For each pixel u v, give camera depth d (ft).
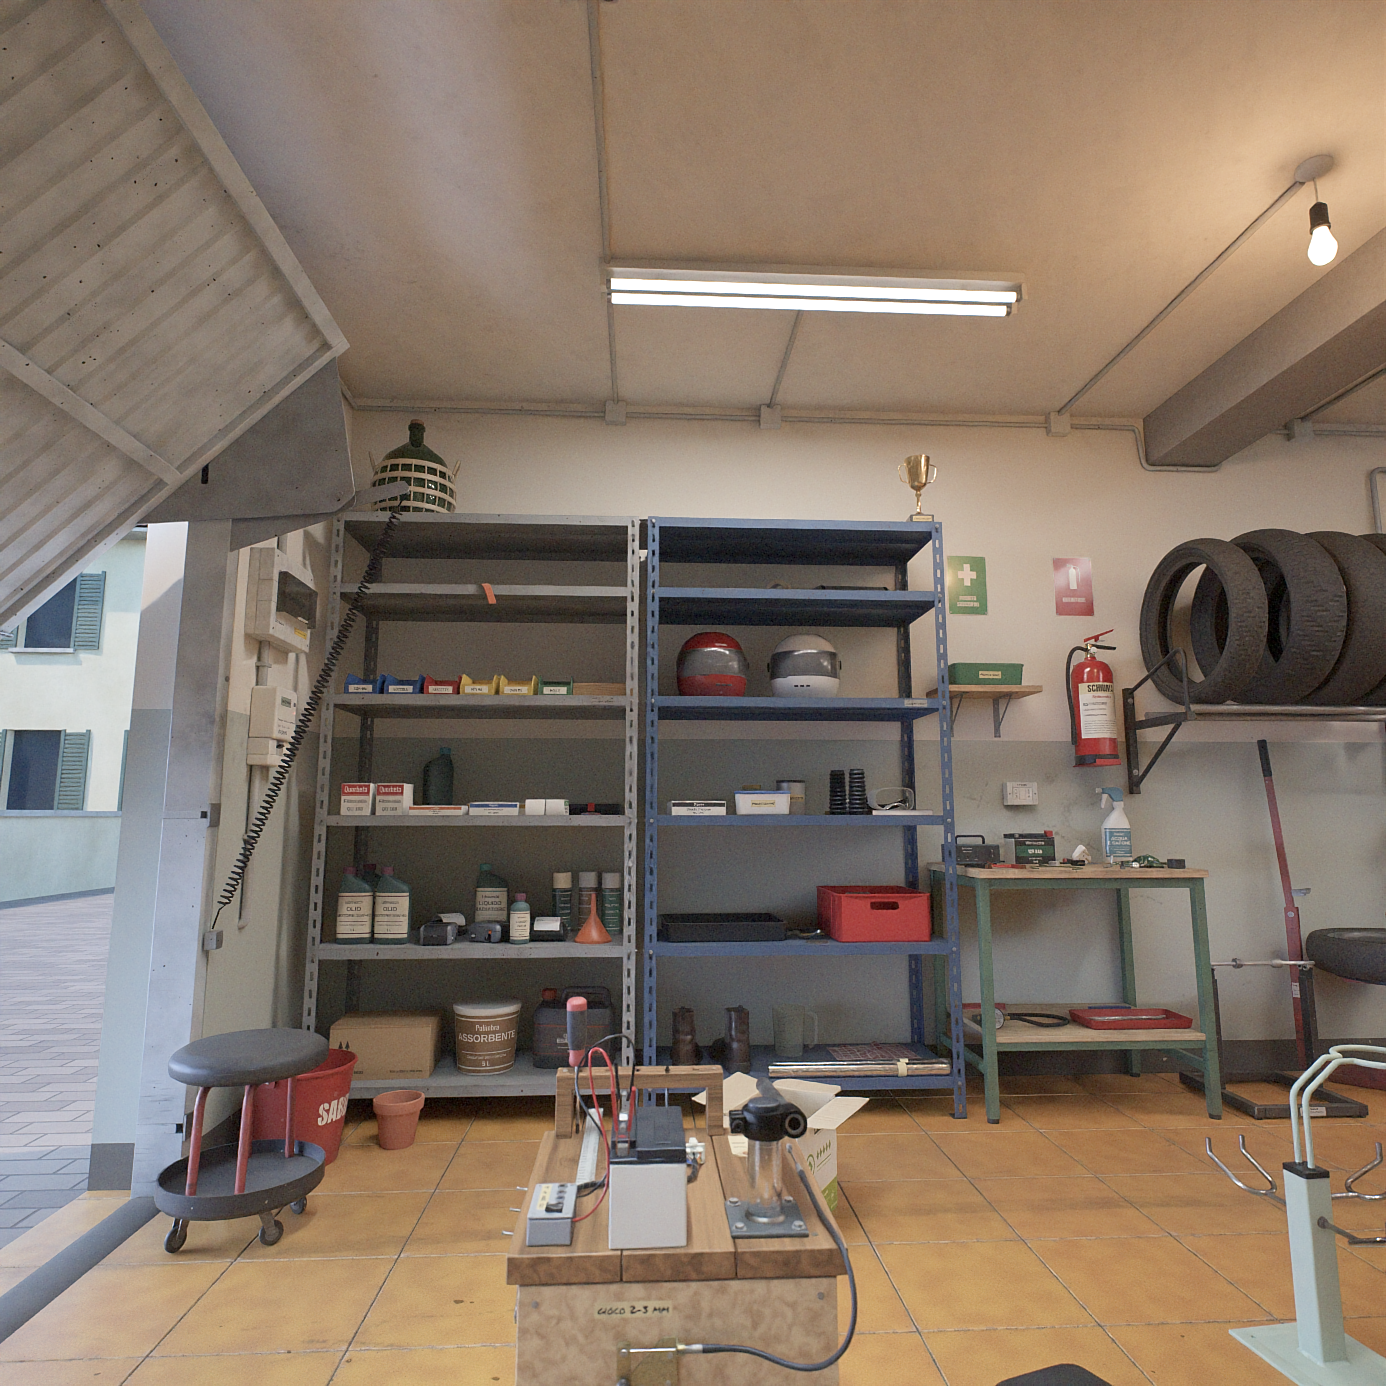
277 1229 6.391
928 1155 8.061
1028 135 6.940
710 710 10.747
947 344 10.011
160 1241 6.427
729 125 6.840
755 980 10.543
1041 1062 10.595
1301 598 9.500
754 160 7.205
